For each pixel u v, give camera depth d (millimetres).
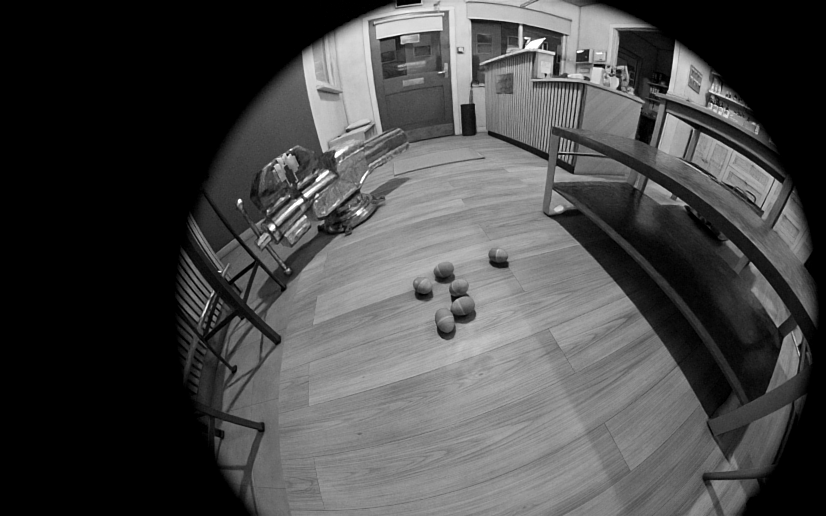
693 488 318
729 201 408
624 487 368
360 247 915
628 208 838
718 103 1021
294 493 301
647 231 726
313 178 746
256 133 670
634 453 419
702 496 292
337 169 812
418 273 795
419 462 423
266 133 735
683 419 451
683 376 533
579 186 948
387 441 447
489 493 386
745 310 489
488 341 627
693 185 403
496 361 590
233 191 836
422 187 1310
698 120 586
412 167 1606
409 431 468
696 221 1224
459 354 601
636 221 768
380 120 2040
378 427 467
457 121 2466
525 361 589
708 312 485
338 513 305
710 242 1050
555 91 1151
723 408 426
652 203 917
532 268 809
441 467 420
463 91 2131
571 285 759
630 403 502
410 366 575
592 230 986
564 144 1385
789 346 524
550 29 1464
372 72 1450
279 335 598
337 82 1271
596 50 1578
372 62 1333
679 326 648
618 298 725
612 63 1581
